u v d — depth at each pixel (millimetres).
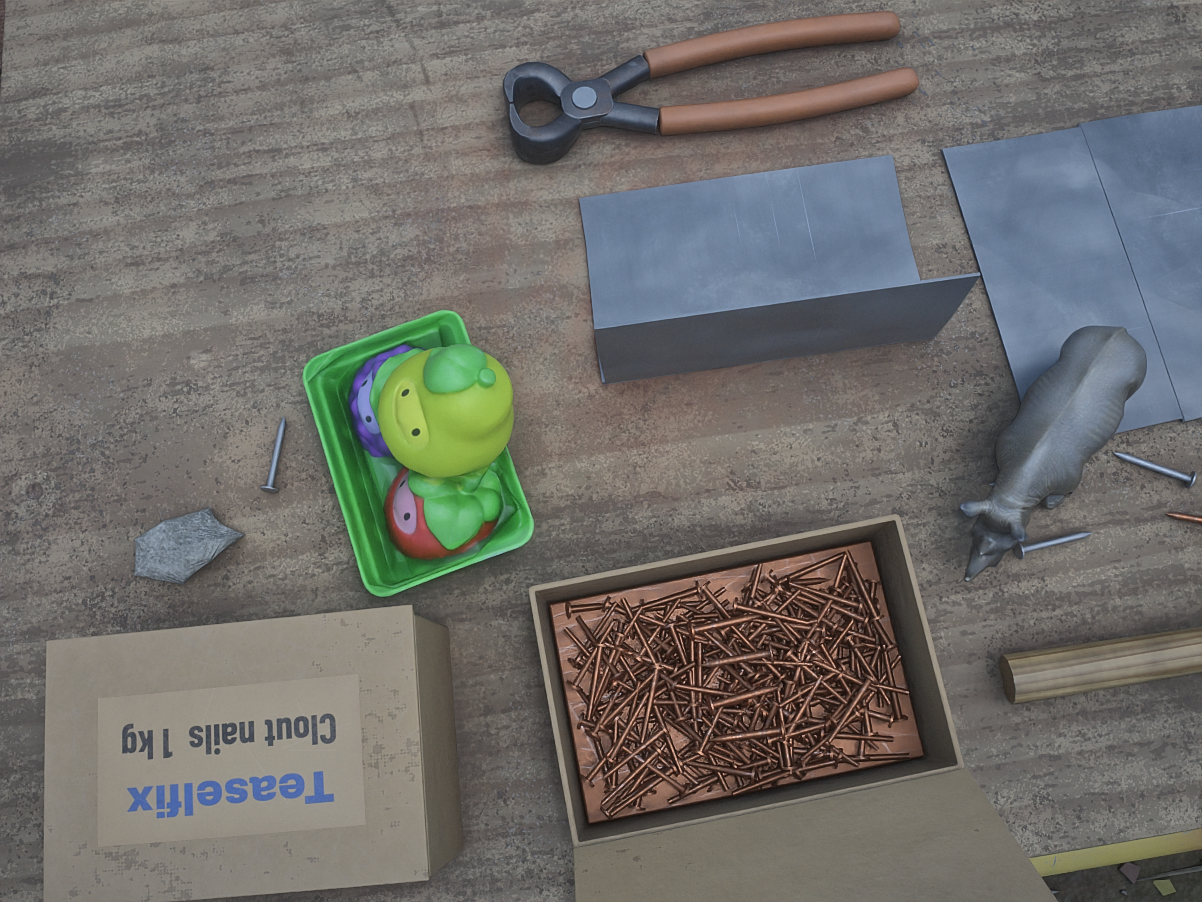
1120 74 526
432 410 385
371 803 378
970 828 342
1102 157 511
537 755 452
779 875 338
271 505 485
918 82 517
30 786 456
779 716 410
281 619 396
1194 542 463
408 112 536
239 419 497
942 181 514
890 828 349
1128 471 473
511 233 516
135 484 490
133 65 551
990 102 524
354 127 535
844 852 342
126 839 377
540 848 442
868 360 491
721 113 509
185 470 491
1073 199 506
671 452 484
